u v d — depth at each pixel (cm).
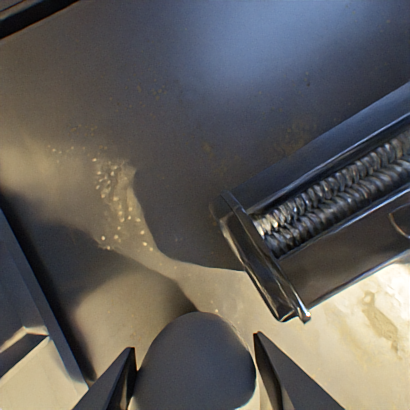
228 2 13.9
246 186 13.1
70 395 13.4
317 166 10.6
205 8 14.0
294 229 11.5
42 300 13.9
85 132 14.5
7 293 13.2
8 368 11.4
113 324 14.7
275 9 13.8
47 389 13.0
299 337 14.2
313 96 13.8
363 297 14.0
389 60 13.6
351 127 12.2
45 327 13.4
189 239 14.4
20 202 14.7
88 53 14.3
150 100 14.2
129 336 14.7
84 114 14.4
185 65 14.1
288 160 13.0
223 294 14.4
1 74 14.6
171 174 14.3
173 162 14.3
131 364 10.6
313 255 10.3
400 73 13.6
